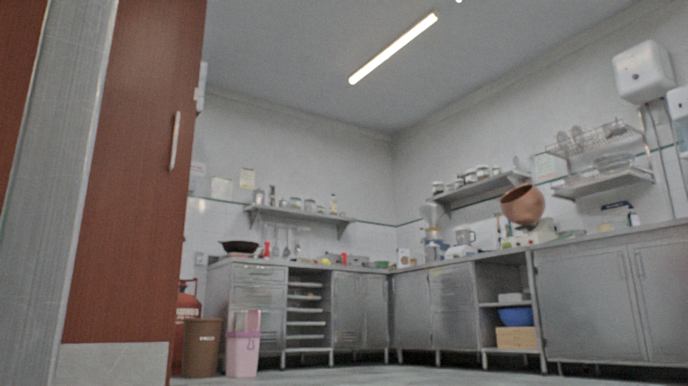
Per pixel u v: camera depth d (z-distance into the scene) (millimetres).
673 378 2904
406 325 4248
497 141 4511
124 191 1821
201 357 3225
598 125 3685
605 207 3527
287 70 4450
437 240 4621
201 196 4357
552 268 3168
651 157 3312
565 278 3079
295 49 4123
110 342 1667
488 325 3641
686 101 2999
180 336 3573
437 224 5010
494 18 3741
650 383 2639
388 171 5764
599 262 2910
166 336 1784
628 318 2718
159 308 1793
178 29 2135
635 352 2658
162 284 1821
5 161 1611
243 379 3101
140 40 2012
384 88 4793
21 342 252
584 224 3645
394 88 4795
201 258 4163
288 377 3215
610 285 2832
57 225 275
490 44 4078
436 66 4407
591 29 3868
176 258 1878
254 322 3444
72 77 301
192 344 3242
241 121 4794
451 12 3666
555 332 3078
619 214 3433
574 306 2998
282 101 5041
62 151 287
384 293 4449
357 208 5347
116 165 1827
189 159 2014
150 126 1946
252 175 4707
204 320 3282
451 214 4861
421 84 4723
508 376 3137
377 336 4280
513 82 4431
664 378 2909
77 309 1631
